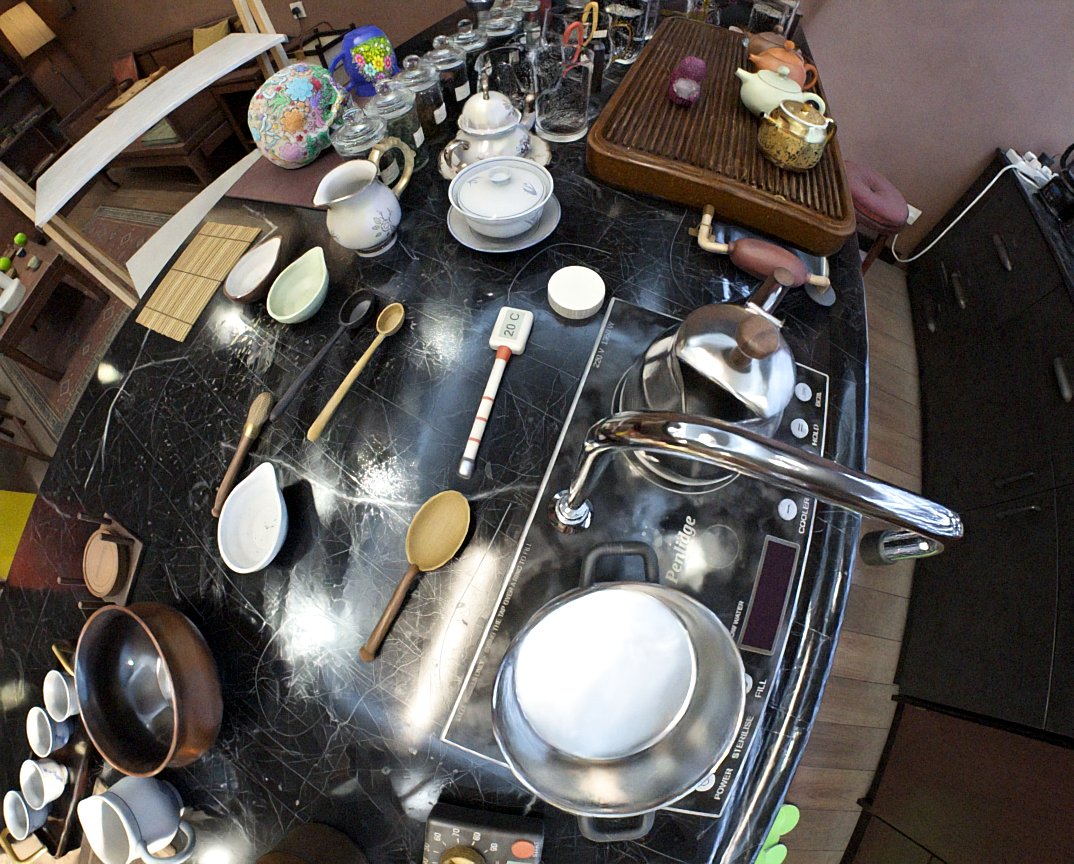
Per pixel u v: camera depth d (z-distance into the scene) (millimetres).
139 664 250
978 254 960
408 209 477
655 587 232
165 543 318
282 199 499
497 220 379
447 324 408
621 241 448
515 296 419
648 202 476
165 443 361
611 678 273
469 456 343
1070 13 375
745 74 443
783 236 435
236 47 666
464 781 250
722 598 297
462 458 343
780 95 426
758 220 432
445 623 302
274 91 408
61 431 1251
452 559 323
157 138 1388
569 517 291
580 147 523
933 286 1223
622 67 641
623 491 333
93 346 1434
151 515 329
